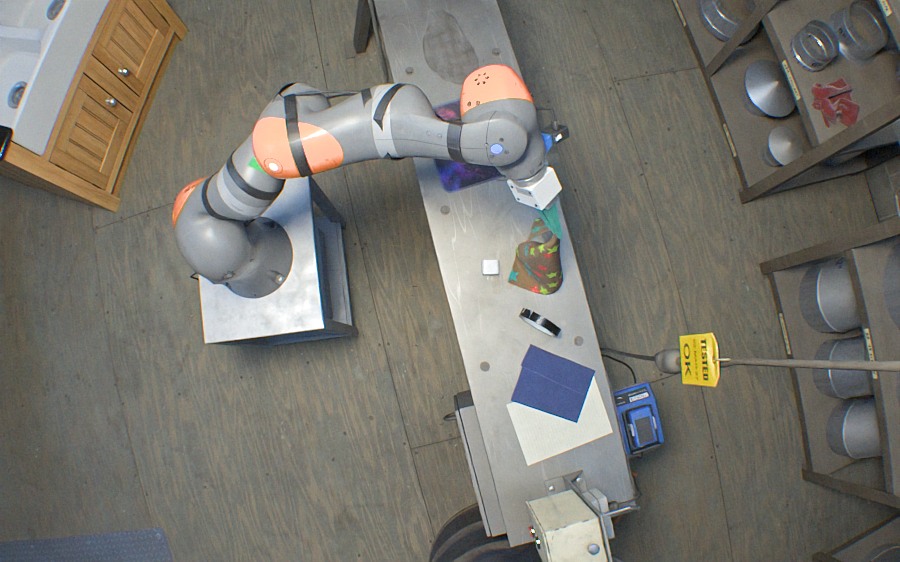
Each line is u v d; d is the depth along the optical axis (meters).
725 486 2.377
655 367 2.437
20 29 1.709
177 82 2.572
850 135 1.644
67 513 2.325
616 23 2.621
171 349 2.427
